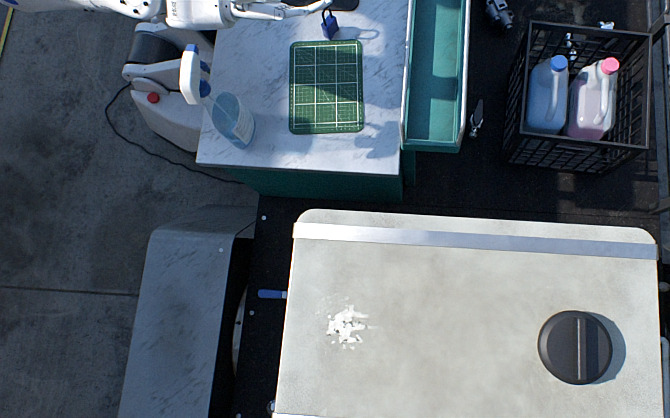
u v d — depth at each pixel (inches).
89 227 75.79
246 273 56.10
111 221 75.98
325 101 42.06
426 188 55.88
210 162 41.07
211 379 45.99
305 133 41.44
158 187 77.13
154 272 48.15
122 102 80.31
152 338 46.79
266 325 52.67
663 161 77.72
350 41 43.28
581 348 33.19
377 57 43.08
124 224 75.87
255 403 50.96
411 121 40.27
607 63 47.10
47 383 70.84
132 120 79.62
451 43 41.78
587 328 34.46
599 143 45.48
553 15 60.55
